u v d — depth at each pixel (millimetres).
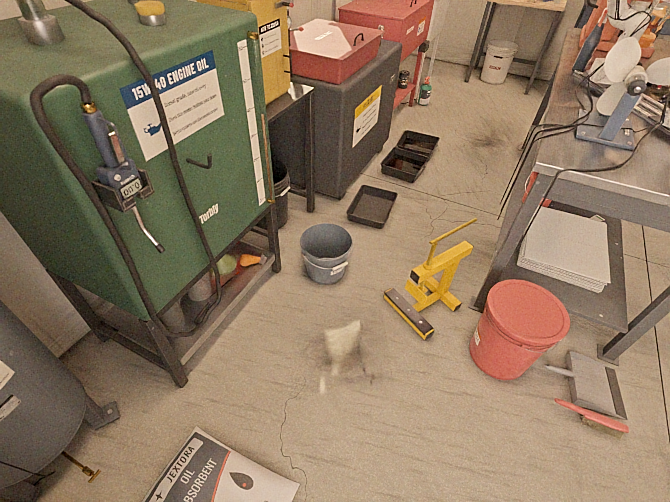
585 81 1917
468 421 1586
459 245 1829
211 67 1142
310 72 2079
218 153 1305
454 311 1981
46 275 1537
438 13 3409
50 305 1598
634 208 1359
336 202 2613
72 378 1344
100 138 852
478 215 2563
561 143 1465
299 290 2050
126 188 943
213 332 1847
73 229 1043
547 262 1842
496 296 1593
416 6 2862
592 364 1791
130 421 1542
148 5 1073
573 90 1841
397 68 2688
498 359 1621
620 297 1802
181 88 1068
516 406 1639
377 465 1456
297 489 1391
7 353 1023
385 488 1403
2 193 1120
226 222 1490
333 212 2535
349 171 2529
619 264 1958
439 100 3871
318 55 1976
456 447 1512
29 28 925
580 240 1963
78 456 1447
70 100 818
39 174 915
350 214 2416
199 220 1338
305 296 2023
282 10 1639
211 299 1826
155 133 1042
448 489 1409
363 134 2522
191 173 1221
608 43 2243
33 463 1201
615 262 1968
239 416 1568
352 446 1501
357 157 2577
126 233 1072
